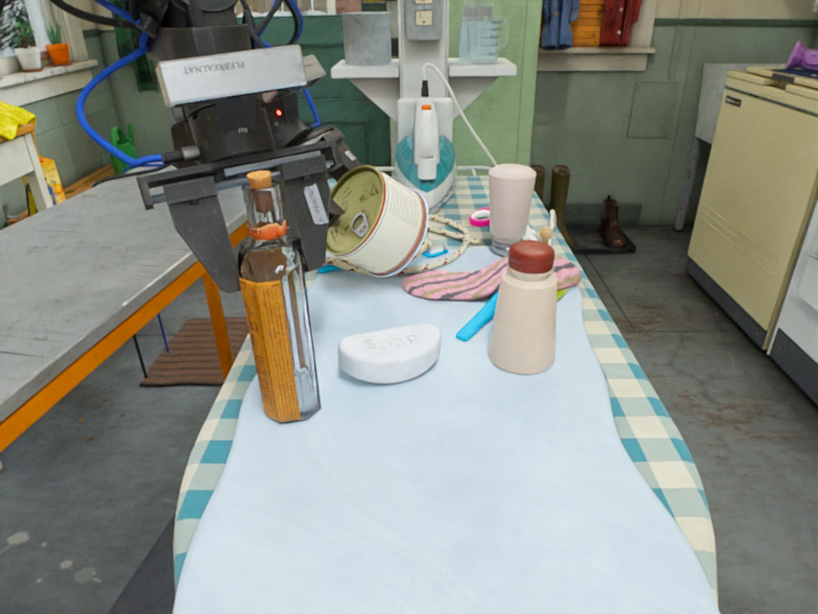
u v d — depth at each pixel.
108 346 0.553
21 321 0.543
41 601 1.244
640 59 2.811
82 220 0.795
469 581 0.322
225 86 0.353
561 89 2.902
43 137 2.370
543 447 0.418
